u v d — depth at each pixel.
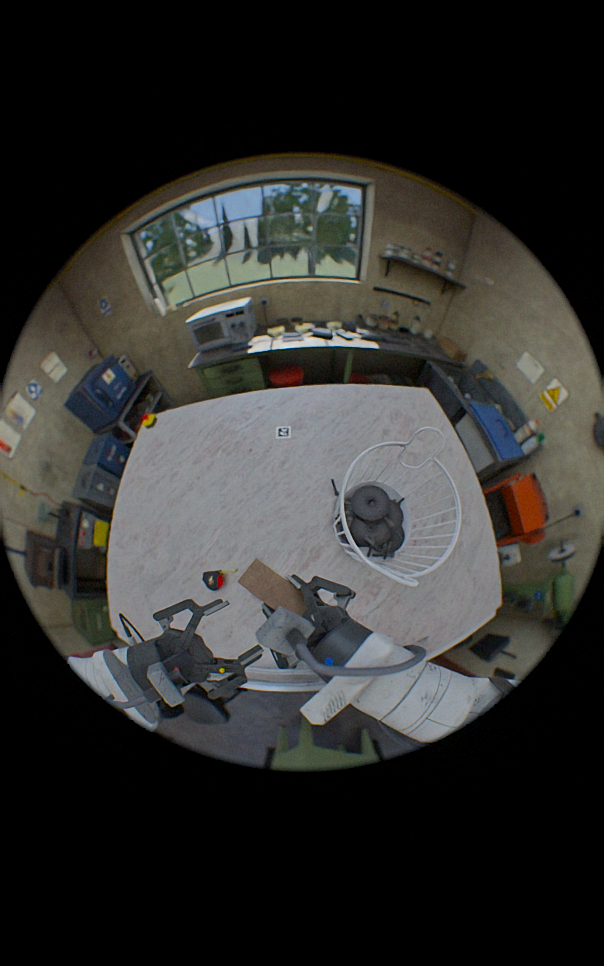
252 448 0.683
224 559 0.483
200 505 0.572
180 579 0.435
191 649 0.100
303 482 0.608
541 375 0.328
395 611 0.378
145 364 1.274
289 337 1.056
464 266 0.454
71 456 0.708
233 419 0.765
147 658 0.056
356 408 0.772
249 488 0.602
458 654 0.393
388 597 0.405
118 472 1.061
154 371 1.396
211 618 0.378
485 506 0.506
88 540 0.565
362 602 0.407
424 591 0.395
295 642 0.080
